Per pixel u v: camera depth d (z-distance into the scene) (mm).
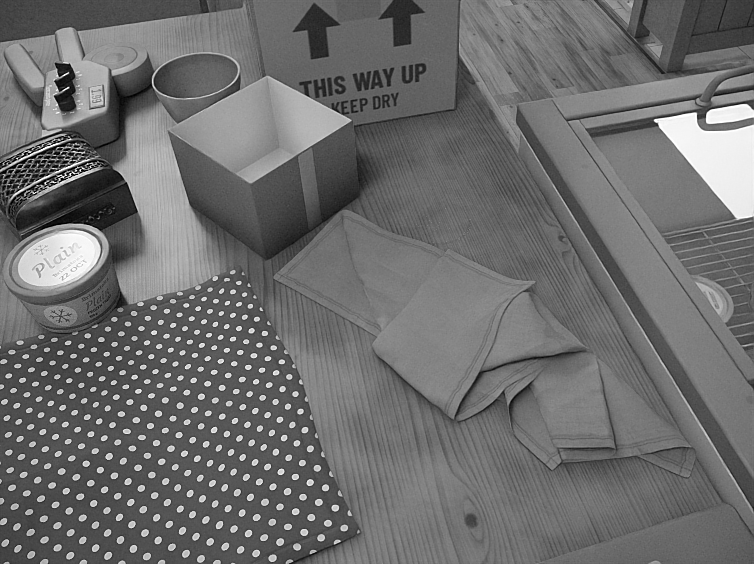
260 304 696
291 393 623
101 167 752
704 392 655
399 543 531
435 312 666
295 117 797
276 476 571
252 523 544
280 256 739
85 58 950
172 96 884
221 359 649
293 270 723
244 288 706
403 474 568
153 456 587
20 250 674
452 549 526
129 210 787
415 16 803
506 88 2554
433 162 833
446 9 805
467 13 2934
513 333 622
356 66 830
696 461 565
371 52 822
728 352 690
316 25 785
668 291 738
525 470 566
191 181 758
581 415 578
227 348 658
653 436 571
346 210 759
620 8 2909
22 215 715
